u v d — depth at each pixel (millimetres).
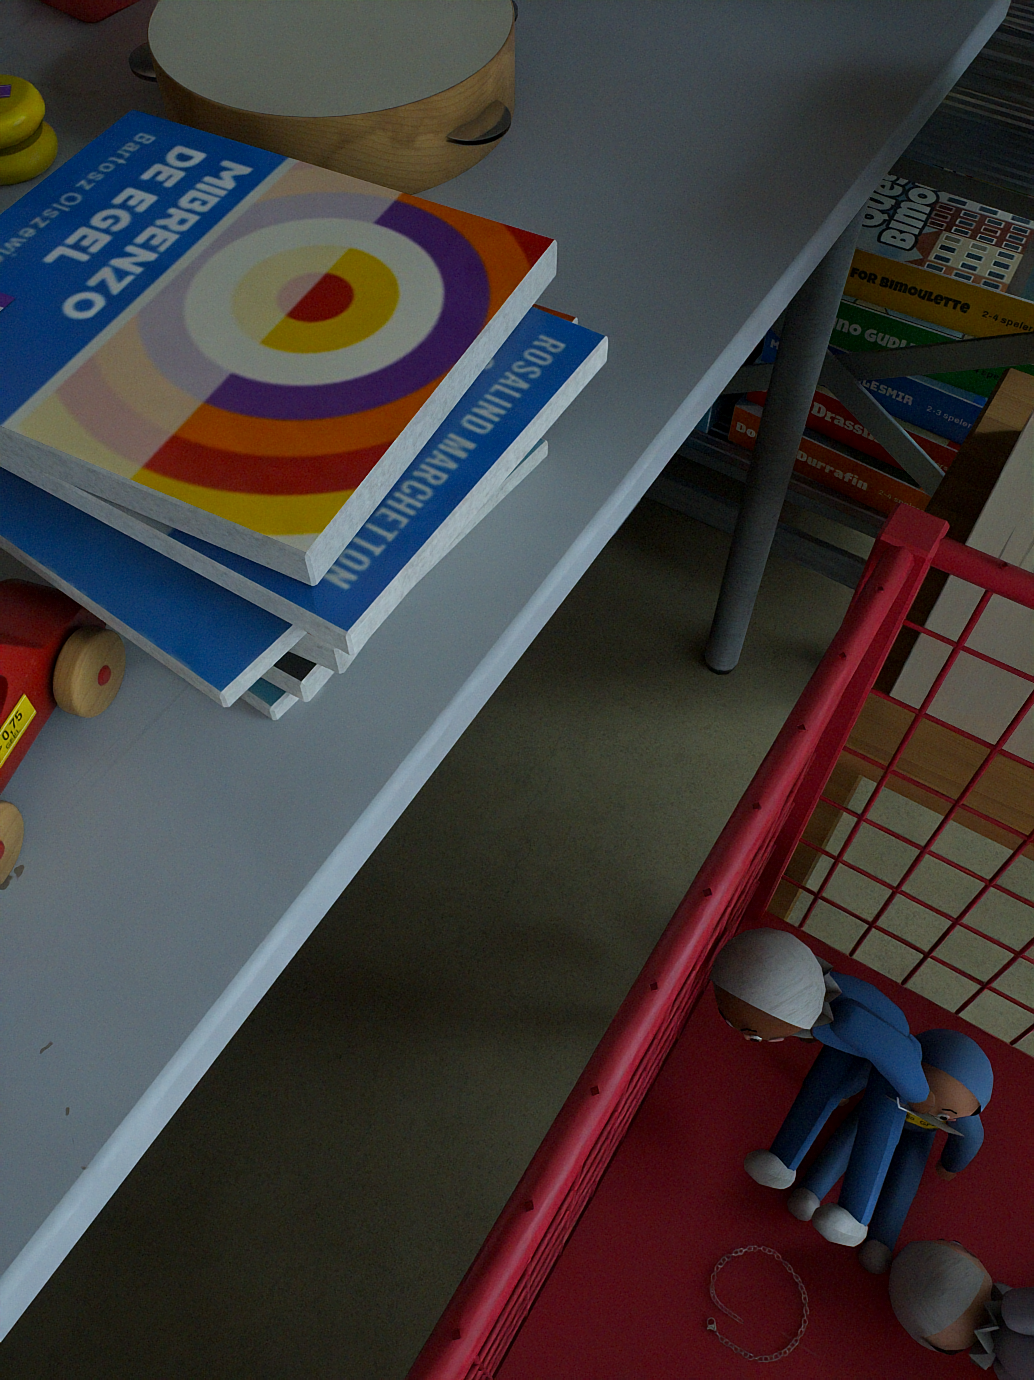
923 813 1212
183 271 433
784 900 965
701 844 1193
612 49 669
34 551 395
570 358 430
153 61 578
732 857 405
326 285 428
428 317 418
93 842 386
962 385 1130
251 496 369
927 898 1158
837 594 1376
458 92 563
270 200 458
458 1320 326
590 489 475
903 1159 725
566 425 496
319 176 467
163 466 377
